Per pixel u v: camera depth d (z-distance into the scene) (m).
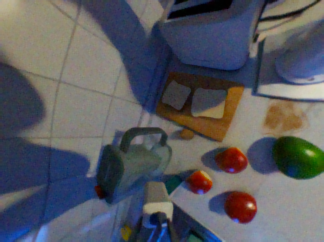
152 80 0.437
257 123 0.252
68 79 0.214
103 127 0.333
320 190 0.178
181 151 0.382
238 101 0.271
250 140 0.259
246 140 0.265
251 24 0.155
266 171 0.224
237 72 0.292
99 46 0.242
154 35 0.368
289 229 0.194
